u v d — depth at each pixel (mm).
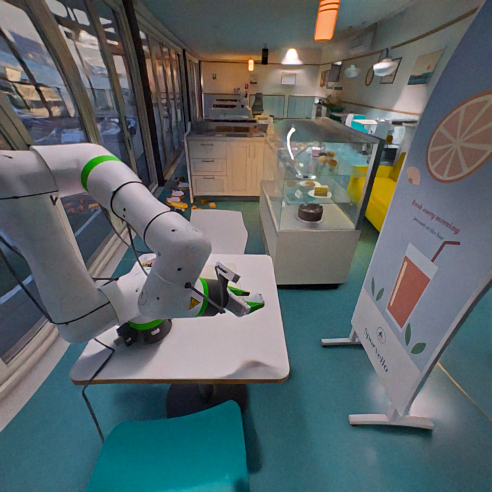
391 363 1340
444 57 5165
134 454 906
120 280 835
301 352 1775
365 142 1683
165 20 4411
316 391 1554
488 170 864
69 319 711
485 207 864
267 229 2482
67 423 1416
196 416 1007
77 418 1428
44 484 1278
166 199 3965
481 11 990
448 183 985
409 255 1194
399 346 1274
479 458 1403
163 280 552
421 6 5949
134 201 615
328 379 1619
